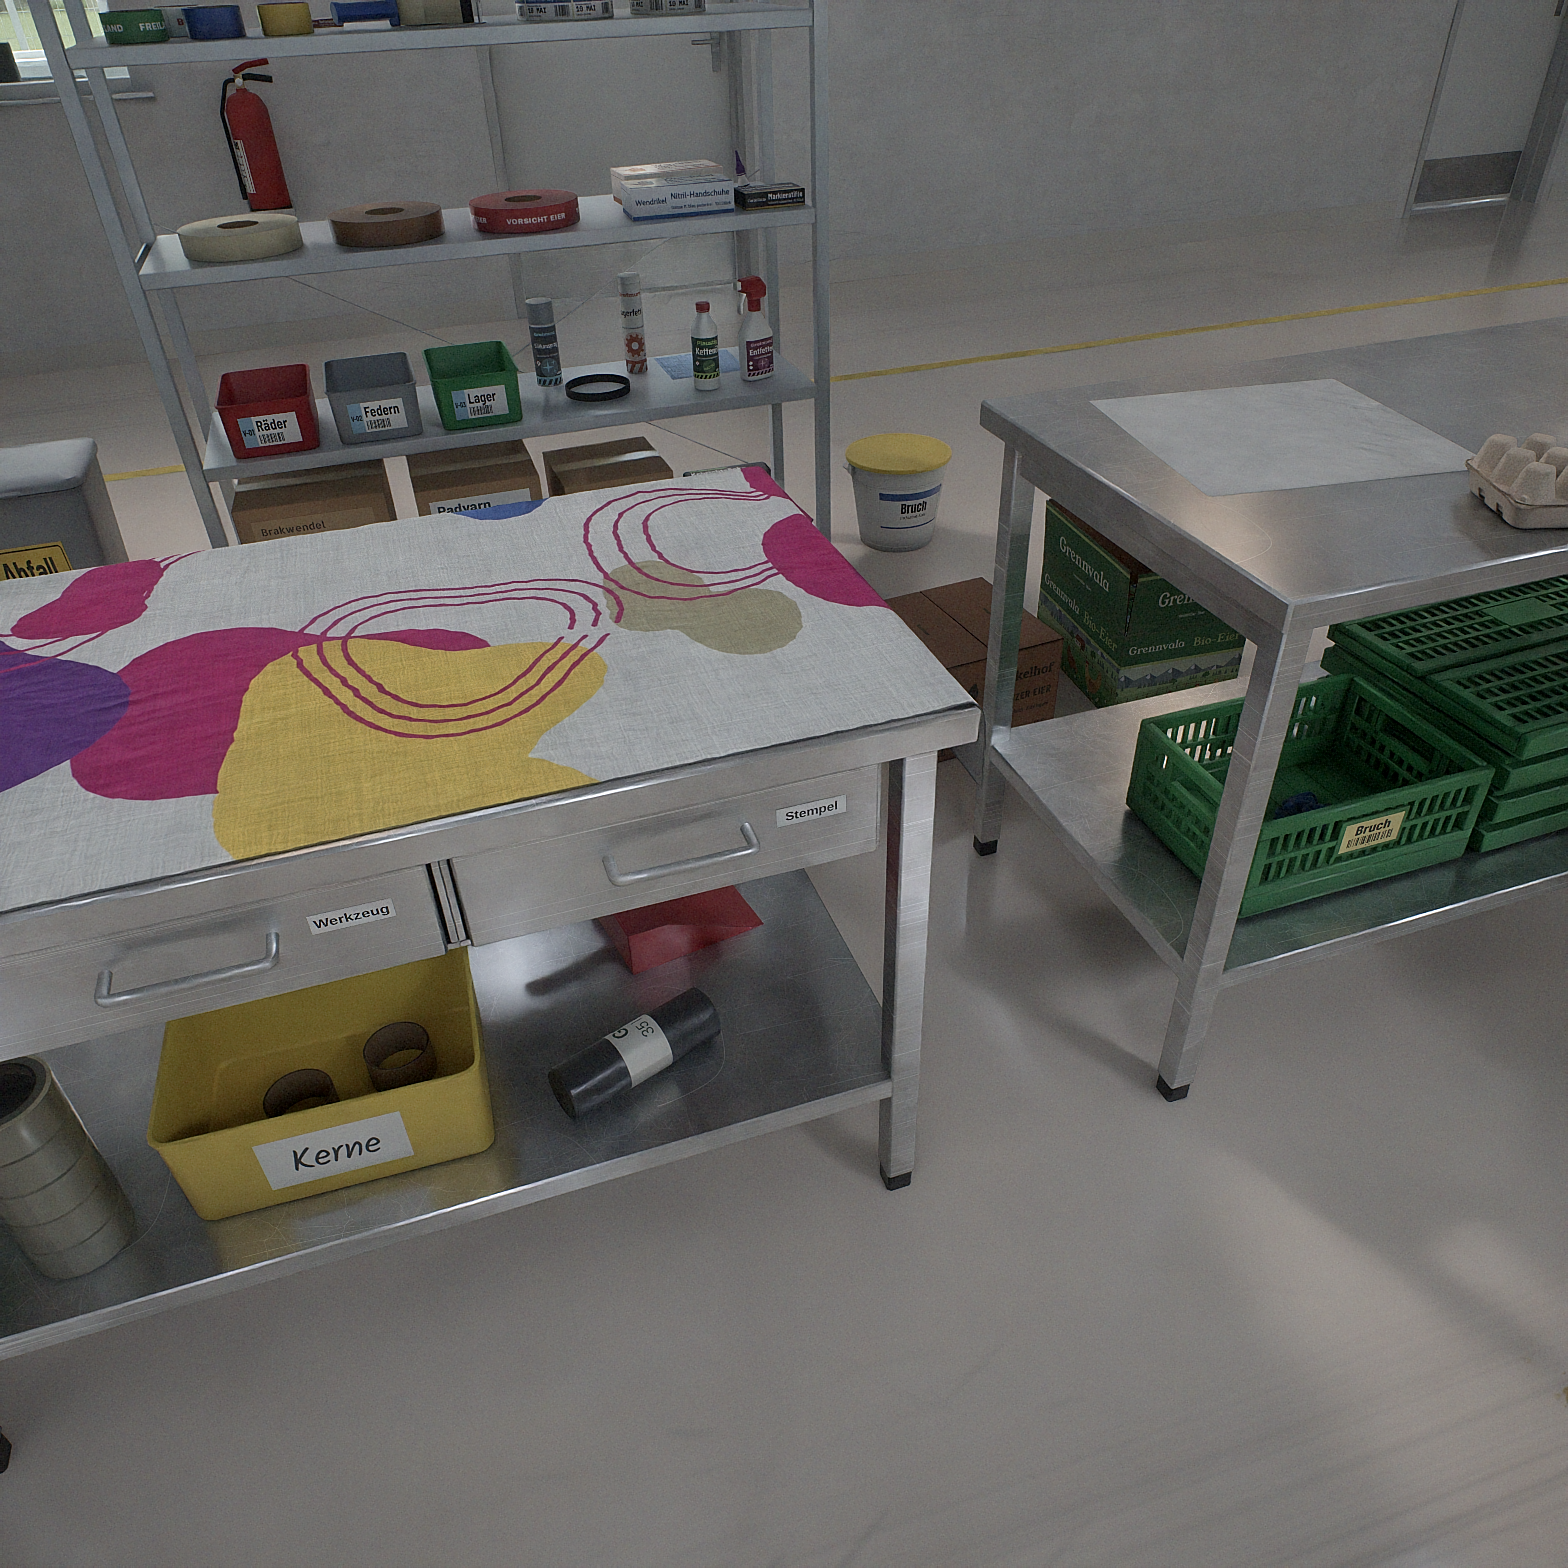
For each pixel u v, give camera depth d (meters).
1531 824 1.789
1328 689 1.900
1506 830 1.772
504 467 2.916
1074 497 1.653
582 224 2.610
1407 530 1.353
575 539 1.524
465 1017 1.609
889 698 1.185
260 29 2.457
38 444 2.743
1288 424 1.645
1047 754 2.046
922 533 3.318
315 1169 1.360
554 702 1.198
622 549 1.494
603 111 5.340
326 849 1.016
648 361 3.128
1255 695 1.354
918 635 2.468
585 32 2.354
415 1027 1.534
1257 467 1.520
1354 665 1.940
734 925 1.742
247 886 1.008
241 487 2.806
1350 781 1.933
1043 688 2.495
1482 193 7.061
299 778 1.102
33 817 1.065
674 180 2.656
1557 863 1.772
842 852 1.238
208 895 1.000
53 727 1.189
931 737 1.163
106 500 2.817
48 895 0.975
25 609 1.408
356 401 2.619
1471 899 1.714
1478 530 1.347
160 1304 1.301
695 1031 1.513
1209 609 1.417
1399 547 1.318
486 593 1.405
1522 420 1.632
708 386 2.901
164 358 2.432
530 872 1.121
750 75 5.292
